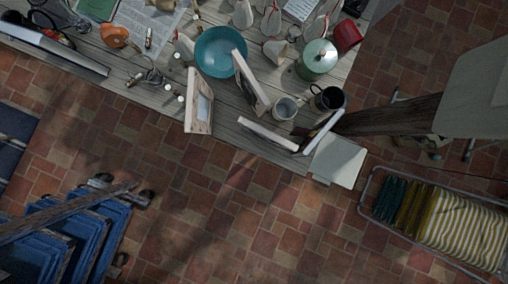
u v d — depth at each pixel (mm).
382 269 1324
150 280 1307
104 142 1355
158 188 1341
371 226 1339
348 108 1383
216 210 1336
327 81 618
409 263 1328
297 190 1348
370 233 1337
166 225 1328
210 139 1362
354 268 1323
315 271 1320
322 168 845
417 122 571
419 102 588
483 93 377
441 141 1093
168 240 1321
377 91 1391
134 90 611
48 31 533
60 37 558
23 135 1347
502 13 1431
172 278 1309
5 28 407
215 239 1326
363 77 1396
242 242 1326
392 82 1396
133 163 1349
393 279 1321
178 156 1354
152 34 612
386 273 1323
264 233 1331
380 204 1297
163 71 615
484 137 363
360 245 1333
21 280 668
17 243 613
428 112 542
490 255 937
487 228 942
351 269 1323
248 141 605
